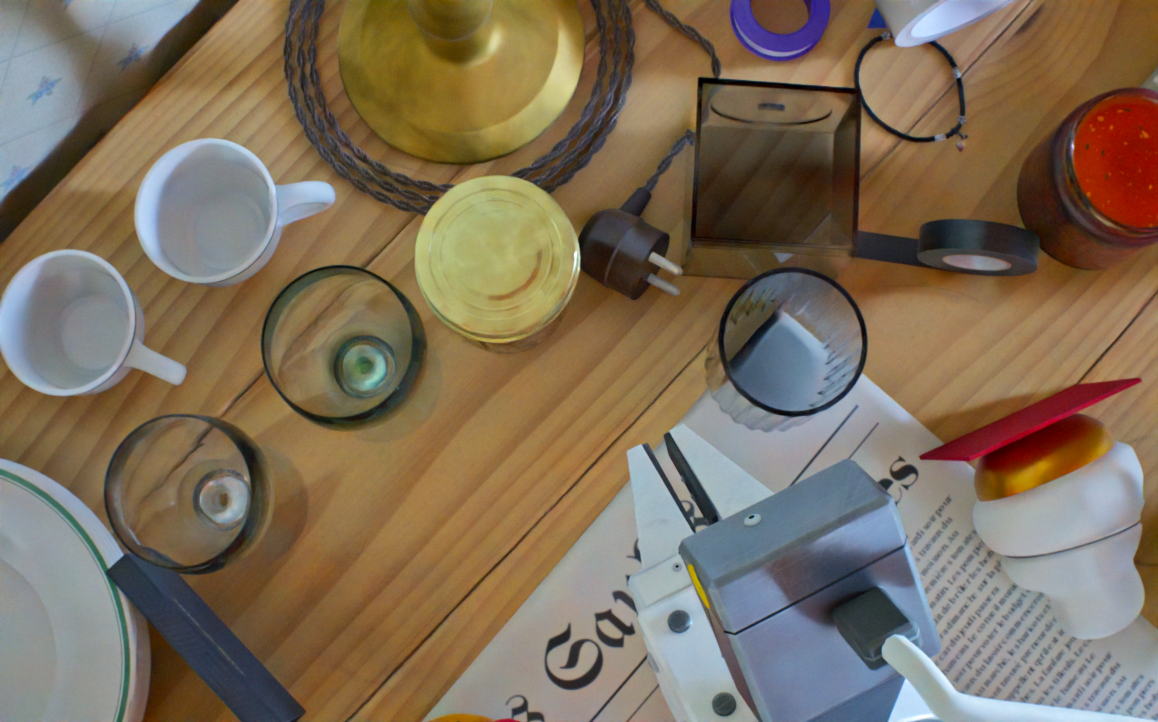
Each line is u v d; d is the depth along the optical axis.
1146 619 0.793
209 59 0.823
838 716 0.355
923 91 0.823
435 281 0.708
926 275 0.812
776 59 0.823
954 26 0.817
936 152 0.820
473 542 0.796
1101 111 0.740
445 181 0.817
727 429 0.803
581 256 0.787
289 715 0.746
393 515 0.798
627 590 0.793
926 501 0.799
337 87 0.822
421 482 0.800
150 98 0.821
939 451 0.781
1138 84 0.825
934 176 0.818
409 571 0.795
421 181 0.813
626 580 0.793
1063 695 0.789
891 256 0.812
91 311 0.801
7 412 0.802
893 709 0.396
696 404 0.804
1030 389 0.806
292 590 0.793
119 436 0.801
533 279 0.710
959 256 0.796
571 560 0.794
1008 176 0.818
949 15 0.818
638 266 0.774
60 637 0.757
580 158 0.814
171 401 0.803
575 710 0.787
